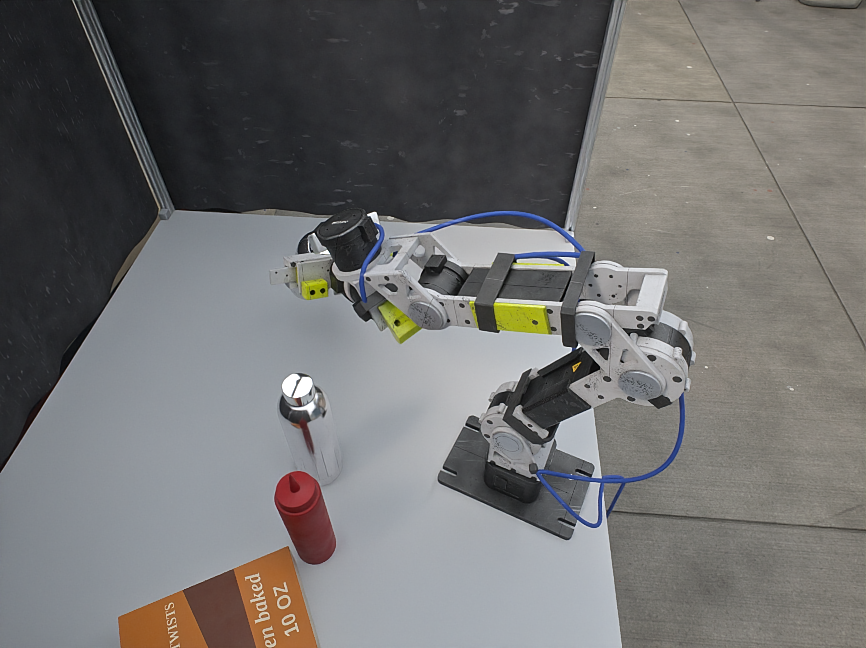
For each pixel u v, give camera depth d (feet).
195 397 3.237
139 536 2.715
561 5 3.156
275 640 2.262
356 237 2.136
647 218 8.828
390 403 3.218
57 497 2.840
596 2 3.110
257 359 3.419
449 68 3.463
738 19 13.981
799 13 14.253
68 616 2.483
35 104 3.088
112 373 3.344
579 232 8.597
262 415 3.161
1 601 2.522
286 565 2.453
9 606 2.508
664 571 5.347
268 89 3.673
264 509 2.806
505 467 2.671
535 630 2.457
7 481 2.895
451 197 4.168
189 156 4.045
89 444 3.036
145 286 3.819
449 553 2.670
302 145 3.926
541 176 3.916
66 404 3.201
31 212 3.049
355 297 2.359
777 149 10.140
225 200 4.314
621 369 1.921
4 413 2.961
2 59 2.856
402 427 3.116
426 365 3.396
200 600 2.358
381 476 2.925
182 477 2.915
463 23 3.285
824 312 7.542
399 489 2.879
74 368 3.367
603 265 1.938
